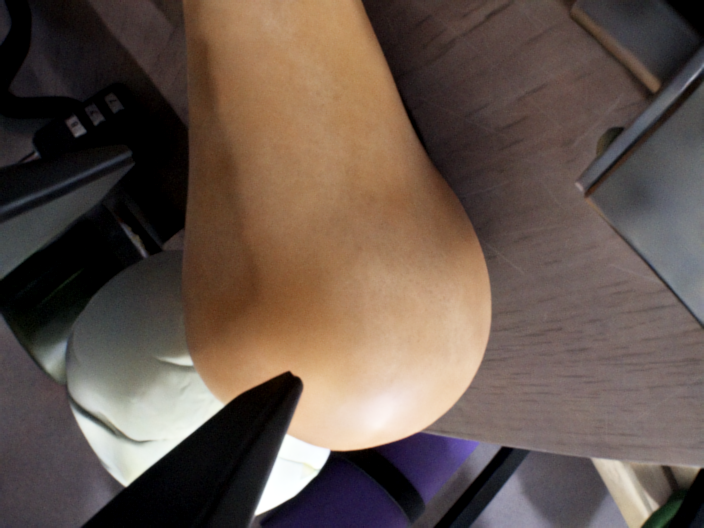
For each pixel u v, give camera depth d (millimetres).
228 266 100
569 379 144
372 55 103
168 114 224
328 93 96
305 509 536
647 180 62
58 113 268
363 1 116
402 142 105
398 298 97
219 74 96
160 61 201
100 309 198
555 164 108
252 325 98
